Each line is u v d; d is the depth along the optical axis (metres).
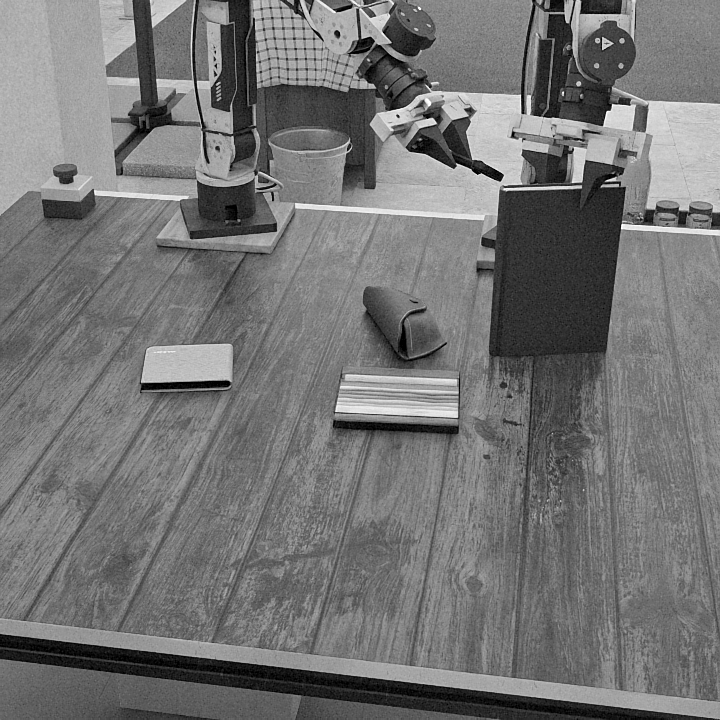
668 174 4.508
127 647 1.114
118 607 1.137
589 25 1.403
